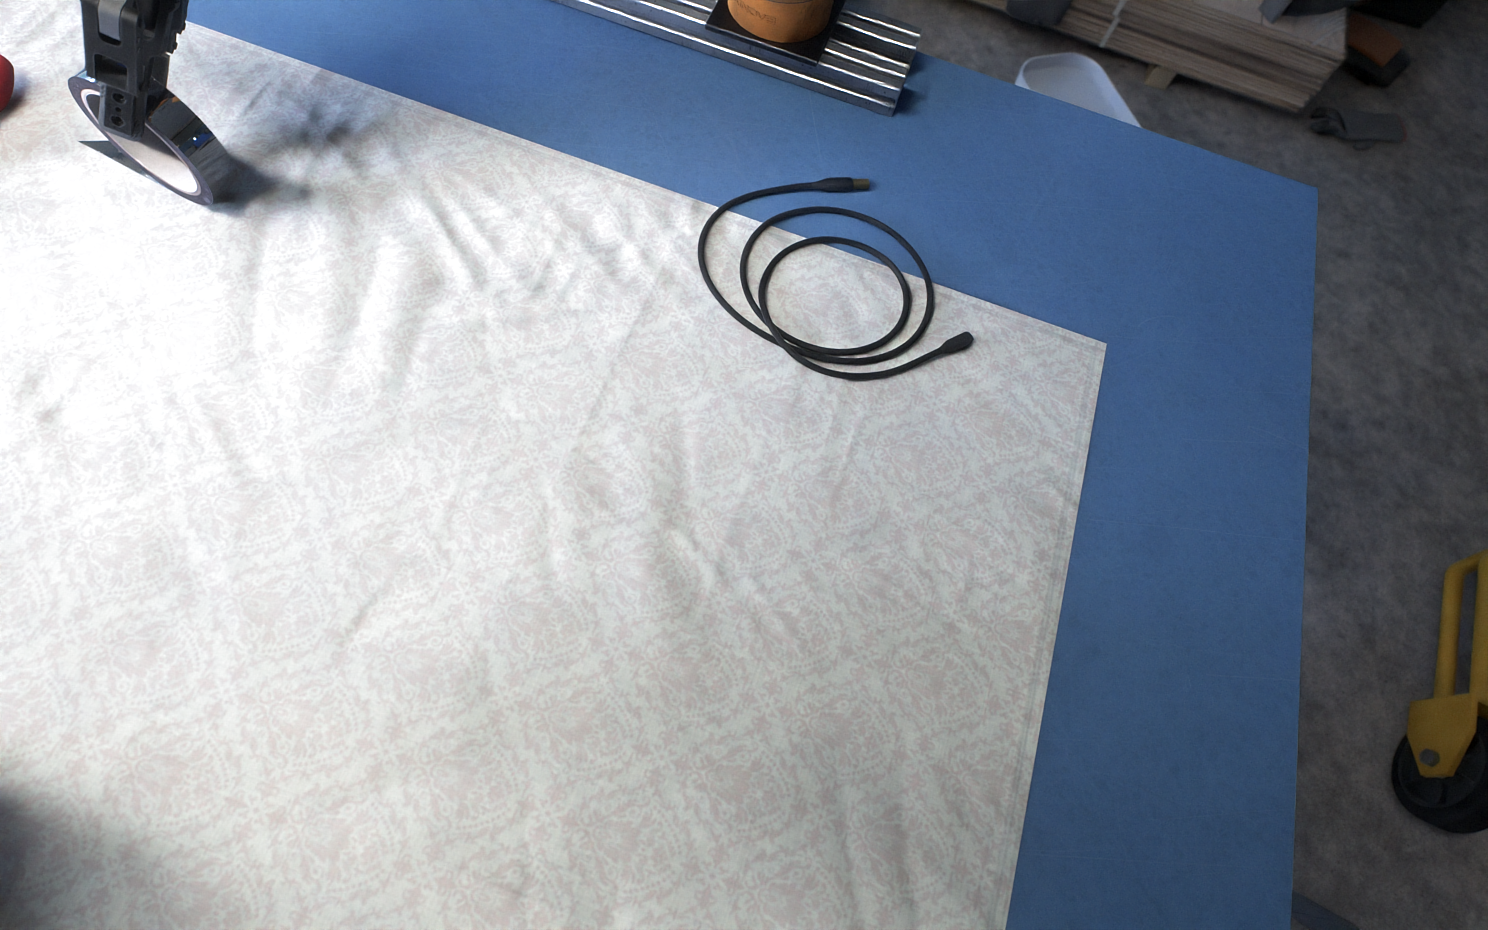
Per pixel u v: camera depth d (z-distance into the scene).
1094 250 0.665
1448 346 1.609
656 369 0.571
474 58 0.673
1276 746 0.513
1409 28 2.024
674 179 0.645
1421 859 1.194
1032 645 0.520
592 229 0.614
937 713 0.496
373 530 0.502
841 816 0.466
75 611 0.464
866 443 0.566
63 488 0.491
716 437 0.555
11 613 0.459
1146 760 0.500
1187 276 0.665
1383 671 1.309
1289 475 0.597
